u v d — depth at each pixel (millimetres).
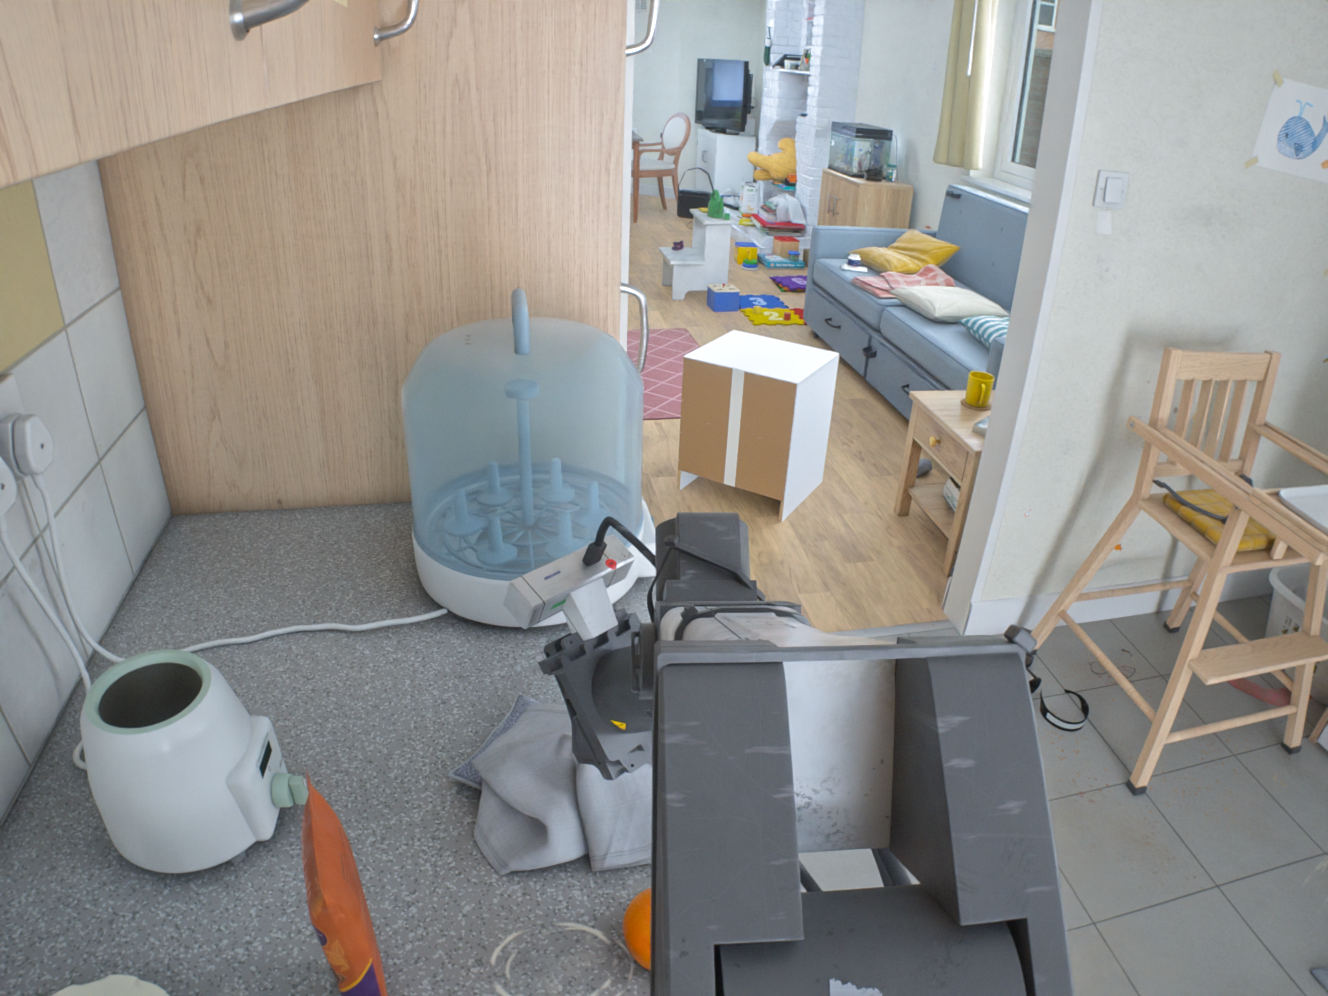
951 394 2737
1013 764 188
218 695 562
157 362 923
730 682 195
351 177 869
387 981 507
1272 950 1410
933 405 2643
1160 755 1903
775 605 404
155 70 251
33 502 677
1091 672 2191
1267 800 1753
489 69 841
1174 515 1836
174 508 1017
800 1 6453
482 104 858
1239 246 1875
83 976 482
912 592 2519
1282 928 1451
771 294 5382
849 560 2666
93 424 803
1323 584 1729
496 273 952
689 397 2842
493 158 888
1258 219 1846
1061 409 2017
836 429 3551
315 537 987
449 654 813
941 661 201
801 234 6286
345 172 865
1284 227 1869
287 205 870
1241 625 2379
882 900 187
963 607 2317
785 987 164
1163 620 2404
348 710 736
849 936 174
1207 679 1640
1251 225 1851
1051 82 1709
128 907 532
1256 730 1966
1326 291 1989
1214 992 1342
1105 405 2036
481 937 544
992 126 4365
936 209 4906
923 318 3542
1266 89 1679
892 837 219
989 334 3168
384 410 1008
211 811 546
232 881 564
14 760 608
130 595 863
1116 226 1795
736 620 321
